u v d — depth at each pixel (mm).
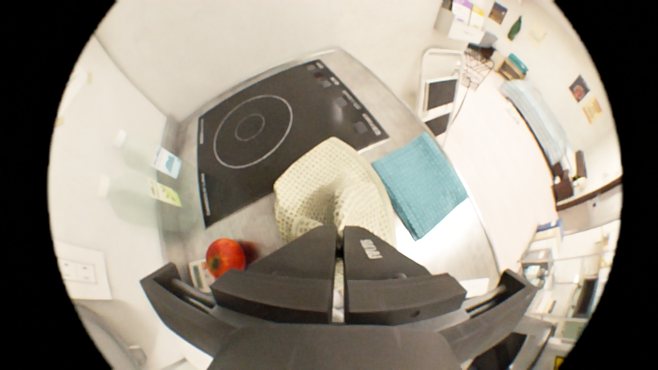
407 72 634
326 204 176
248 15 203
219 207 254
